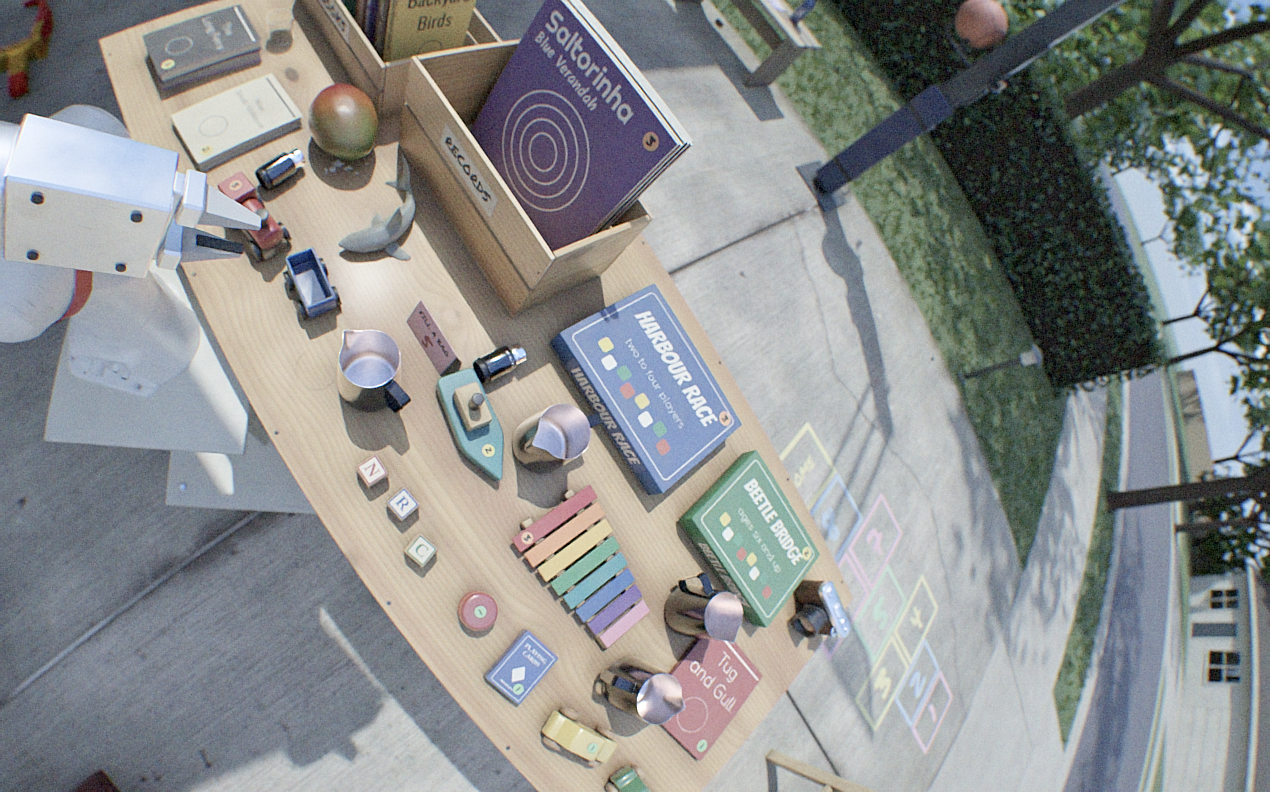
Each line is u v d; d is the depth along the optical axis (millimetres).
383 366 667
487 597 648
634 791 672
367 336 590
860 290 2515
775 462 969
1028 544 3146
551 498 750
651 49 2147
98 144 139
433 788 1215
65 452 914
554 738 650
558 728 656
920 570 2371
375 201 694
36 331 287
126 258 183
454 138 595
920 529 2420
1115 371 3514
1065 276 3509
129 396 552
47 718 770
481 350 738
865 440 2290
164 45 511
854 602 2081
